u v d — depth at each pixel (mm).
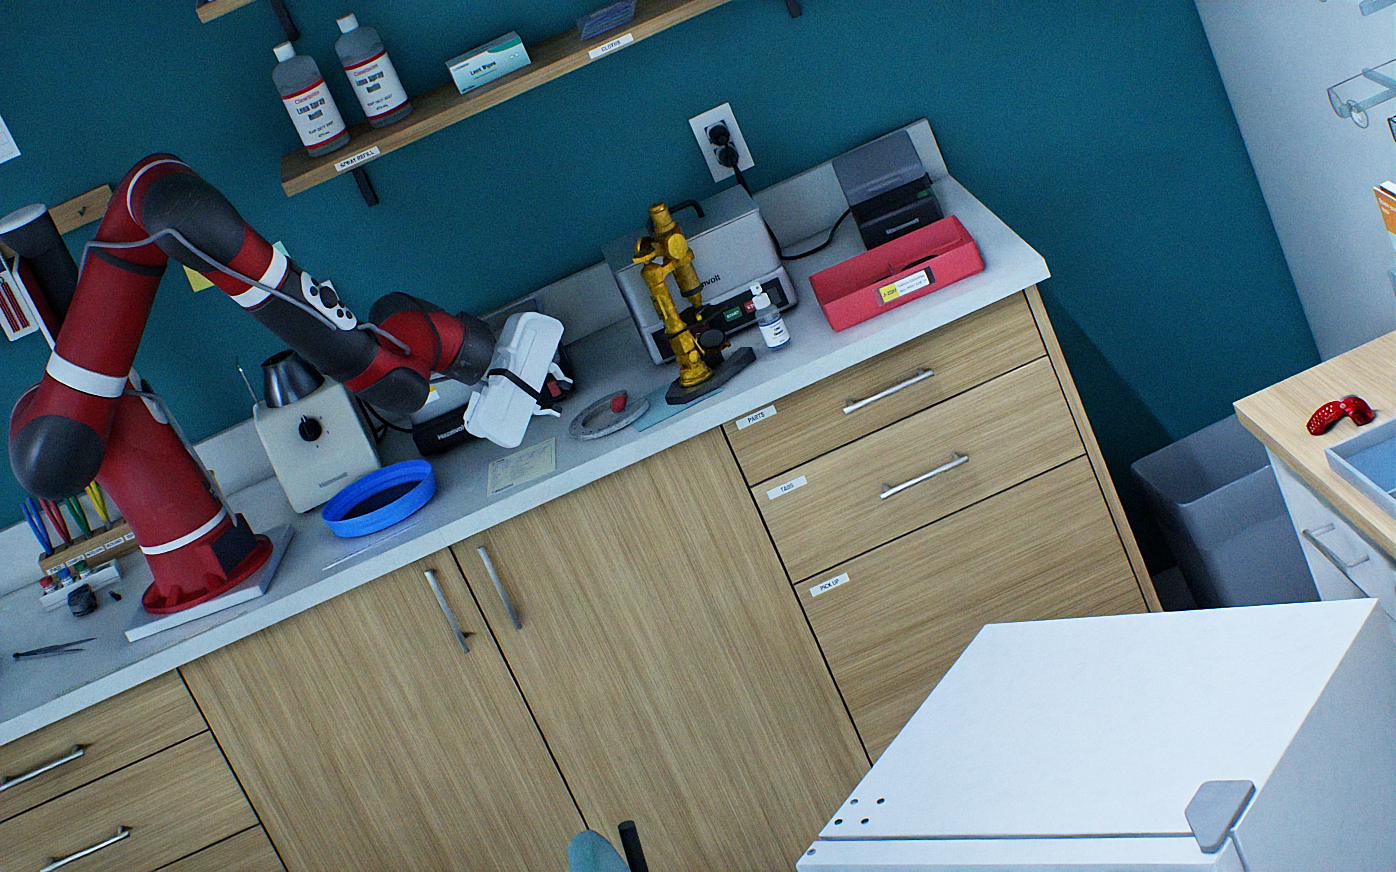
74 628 4169
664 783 4135
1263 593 4430
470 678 4035
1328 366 3509
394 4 4282
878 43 4416
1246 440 4594
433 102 4237
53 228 3875
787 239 4472
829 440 4004
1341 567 3256
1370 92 3778
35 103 4246
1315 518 3447
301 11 4264
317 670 3996
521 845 4131
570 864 3043
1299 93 4117
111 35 4232
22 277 3777
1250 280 4638
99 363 3710
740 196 4195
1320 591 3611
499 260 4433
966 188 4513
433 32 4304
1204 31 4491
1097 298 4607
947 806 2777
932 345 3983
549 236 4433
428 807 4089
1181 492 4593
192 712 3987
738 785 4154
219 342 4406
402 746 4053
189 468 3999
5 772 3972
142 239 3698
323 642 3984
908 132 4446
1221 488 4605
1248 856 2544
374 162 4354
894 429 4014
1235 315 4654
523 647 4033
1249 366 4687
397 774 4065
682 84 4389
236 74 4279
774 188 4442
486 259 4430
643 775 4125
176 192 3540
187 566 3998
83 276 3710
